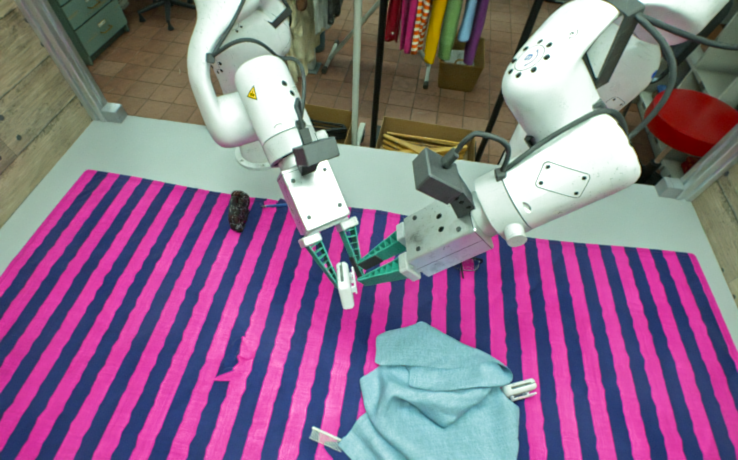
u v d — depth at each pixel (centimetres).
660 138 160.8
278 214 86.4
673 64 33.2
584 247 84.7
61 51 85.6
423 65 274.3
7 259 77.4
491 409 63.4
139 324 70.8
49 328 69.7
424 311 74.5
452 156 36.1
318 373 67.1
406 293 76.6
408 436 59.5
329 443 60.8
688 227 89.2
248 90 49.3
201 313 72.5
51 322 70.4
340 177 93.8
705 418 65.5
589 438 63.0
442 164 37.1
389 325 72.5
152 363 66.9
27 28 81.1
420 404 59.2
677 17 36.4
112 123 101.4
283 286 76.4
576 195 35.0
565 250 84.0
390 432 59.4
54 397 63.3
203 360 67.6
